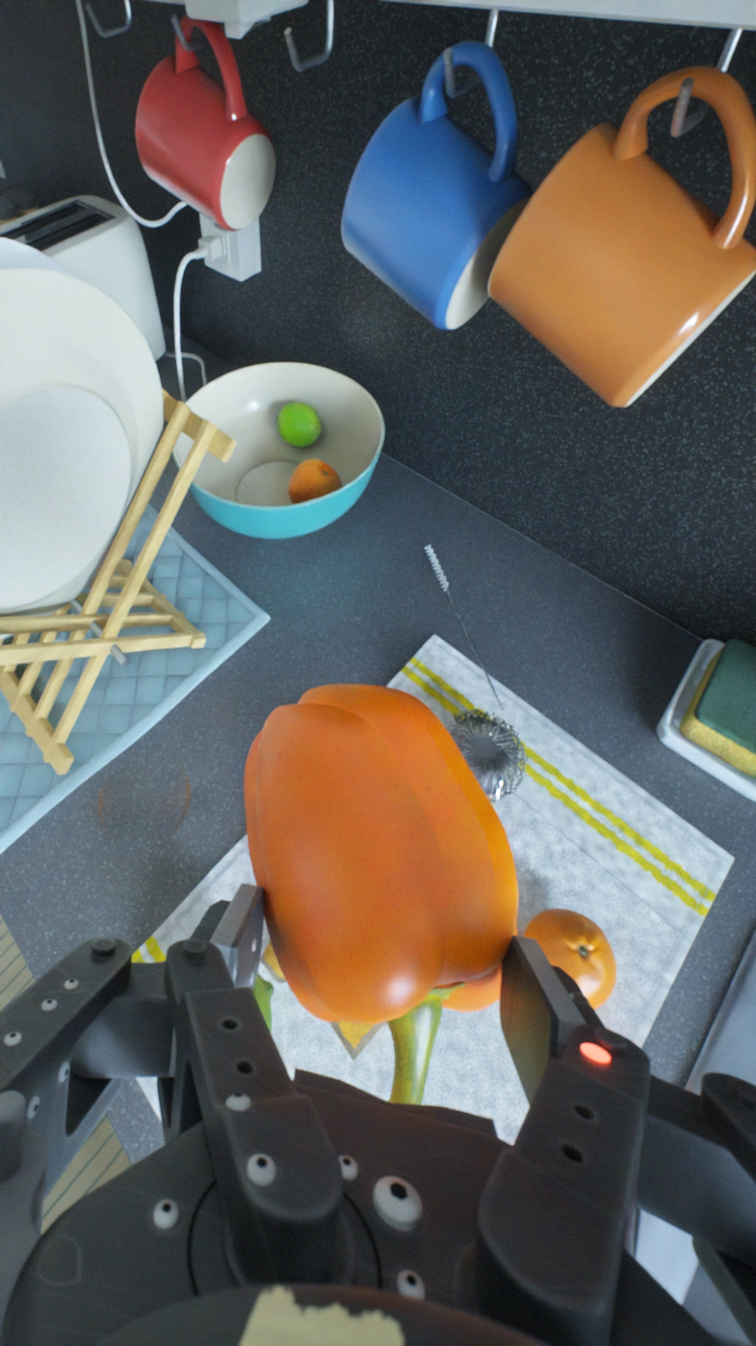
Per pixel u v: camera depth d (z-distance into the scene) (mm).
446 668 549
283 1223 57
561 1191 63
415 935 124
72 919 451
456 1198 70
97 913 452
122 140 817
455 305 338
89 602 501
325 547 658
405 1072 140
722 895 425
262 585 633
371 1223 66
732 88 227
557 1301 51
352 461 693
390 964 122
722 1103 90
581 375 302
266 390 736
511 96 287
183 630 572
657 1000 389
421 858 132
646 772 482
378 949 123
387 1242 64
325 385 712
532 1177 64
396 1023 142
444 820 138
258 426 749
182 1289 58
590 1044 101
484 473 642
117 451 419
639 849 444
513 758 461
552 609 584
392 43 486
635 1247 87
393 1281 60
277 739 160
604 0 156
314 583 629
